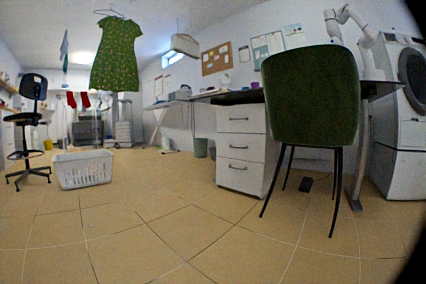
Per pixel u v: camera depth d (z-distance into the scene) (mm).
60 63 2628
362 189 549
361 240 210
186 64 2655
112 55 1291
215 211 789
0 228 227
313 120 457
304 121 490
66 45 1491
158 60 3430
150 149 3090
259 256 404
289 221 572
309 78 435
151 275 351
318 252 305
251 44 1634
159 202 913
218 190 1078
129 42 1399
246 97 1023
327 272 193
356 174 528
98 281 273
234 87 1942
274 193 914
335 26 363
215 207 835
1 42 768
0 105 936
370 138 677
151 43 2676
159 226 656
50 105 2752
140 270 368
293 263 312
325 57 357
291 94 517
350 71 303
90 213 691
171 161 2047
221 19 1908
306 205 664
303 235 438
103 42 1215
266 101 683
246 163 926
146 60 3520
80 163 997
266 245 454
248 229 589
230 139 1016
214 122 2265
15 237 257
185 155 2436
